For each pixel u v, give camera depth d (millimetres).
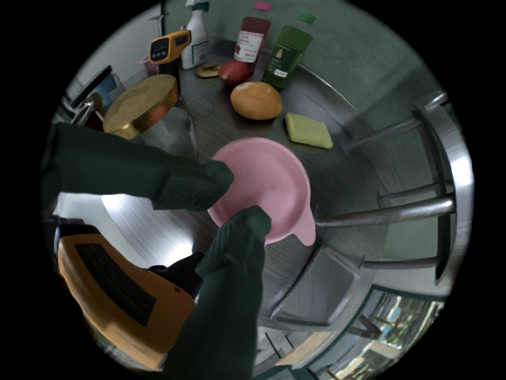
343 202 226
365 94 160
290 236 183
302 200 141
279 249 175
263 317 146
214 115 189
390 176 263
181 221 149
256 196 154
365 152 290
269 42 161
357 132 262
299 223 126
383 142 221
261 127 207
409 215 59
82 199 102
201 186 53
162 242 136
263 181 160
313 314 163
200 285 82
